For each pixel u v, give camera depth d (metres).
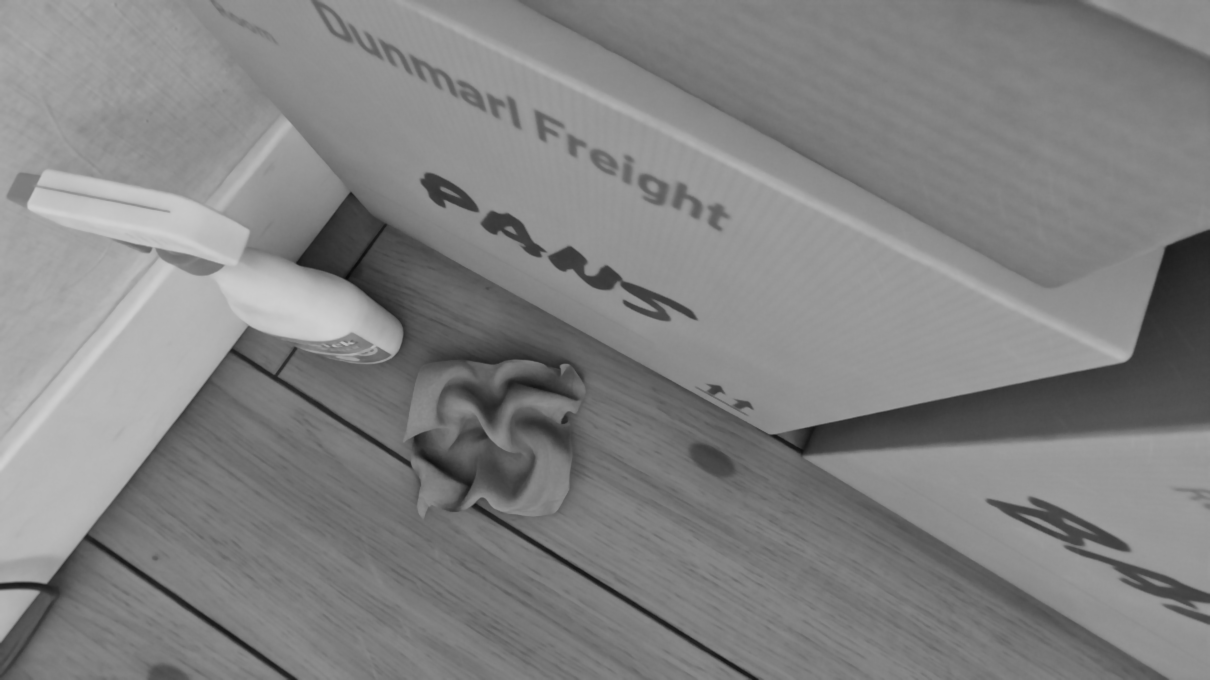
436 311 0.538
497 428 0.478
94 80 0.330
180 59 0.367
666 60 0.178
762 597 0.478
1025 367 0.197
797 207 0.183
